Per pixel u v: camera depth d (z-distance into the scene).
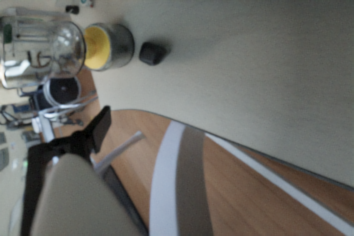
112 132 0.973
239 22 0.133
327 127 0.125
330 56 0.120
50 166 2.446
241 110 0.139
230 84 0.138
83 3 0.389
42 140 3.844
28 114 4.508
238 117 0.141
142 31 0.205
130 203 0.918
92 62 0.242
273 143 0.137
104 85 0.338
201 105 0.151
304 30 0.123
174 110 0.167
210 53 0.141
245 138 0.143
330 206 0.481
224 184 0.577
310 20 0.122
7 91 1.906
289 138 0.133
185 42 0.151
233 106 0.141
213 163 0.573
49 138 0.774
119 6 0.265
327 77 0.122
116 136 0.928
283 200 0.516
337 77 0.120
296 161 0.134
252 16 0.131
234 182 0.559
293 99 0.128
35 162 0.057
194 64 0.148
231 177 0.559
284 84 0.128
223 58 0.138
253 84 0.133
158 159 0.339
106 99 0.323
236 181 0.556
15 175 3.309
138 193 0.868
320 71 0.122
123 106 0.250
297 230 0.523
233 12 0.135
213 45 0.140
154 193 0.285
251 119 0.138
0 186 3.141
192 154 0.373
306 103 0.126
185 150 0.372
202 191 0.316
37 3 0.464
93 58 0.238
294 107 0.128
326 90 0.122
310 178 0.481
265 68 0.130
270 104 0.132
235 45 0.134
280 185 0.449
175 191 0.289
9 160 3.393
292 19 0.124
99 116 0.078
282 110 0.130
